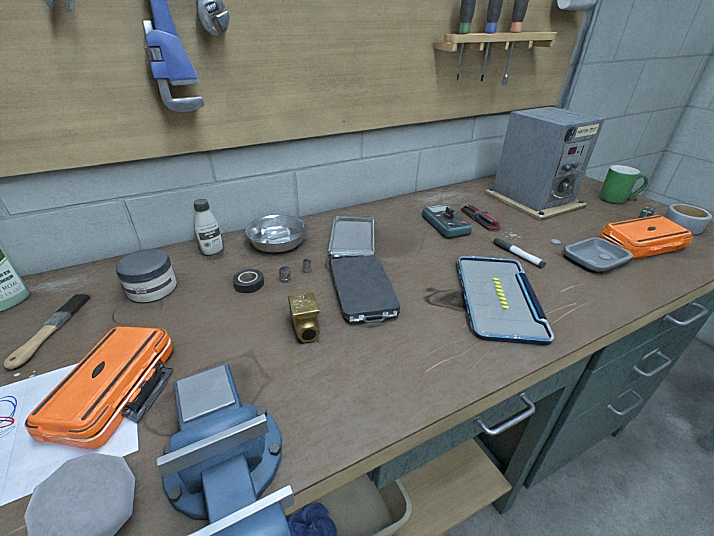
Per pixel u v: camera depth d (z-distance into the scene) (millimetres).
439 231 993
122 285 741
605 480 1328
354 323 705
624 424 1326
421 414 546
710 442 1403
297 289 789
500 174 1158
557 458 1113
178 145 816
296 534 1008
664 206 1139
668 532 1197
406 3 885
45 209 781
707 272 851
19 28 620
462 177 1288
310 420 537
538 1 1048
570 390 886
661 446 1433
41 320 706
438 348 654
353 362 626
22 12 613
